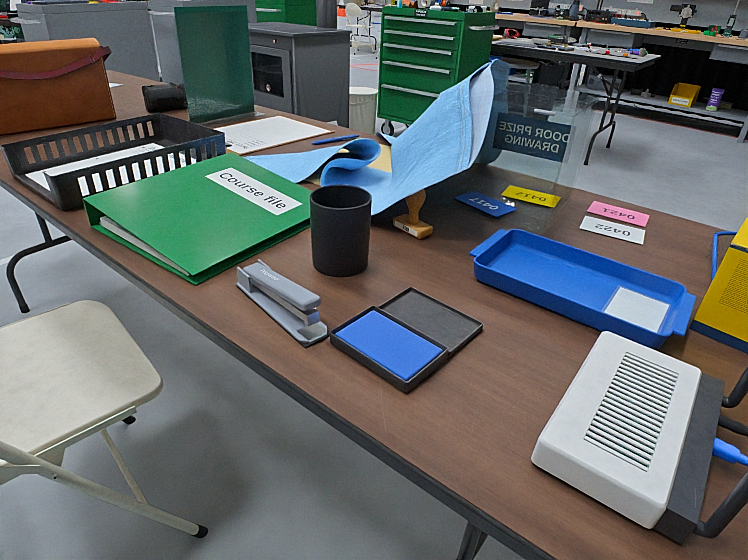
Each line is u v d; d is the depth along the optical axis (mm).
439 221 786
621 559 325
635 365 462
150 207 703
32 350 912
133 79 1777
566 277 642
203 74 1198
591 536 339
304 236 724
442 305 573
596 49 3430
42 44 1113
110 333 969
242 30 1236
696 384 430
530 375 483
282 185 818
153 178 775
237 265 645
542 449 373
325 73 3100
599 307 584
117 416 788
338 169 964
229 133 1171
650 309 582
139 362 904
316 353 500
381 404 443
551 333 543
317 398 446
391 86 3497
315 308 513
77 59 1156
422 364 471
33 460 688
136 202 708
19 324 970
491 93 703
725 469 390
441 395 455
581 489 364
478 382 472
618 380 434
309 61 2968
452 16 3016
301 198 791
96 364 886
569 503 362
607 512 356
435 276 639
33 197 816
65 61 1141
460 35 3036
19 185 861
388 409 438
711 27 4462
